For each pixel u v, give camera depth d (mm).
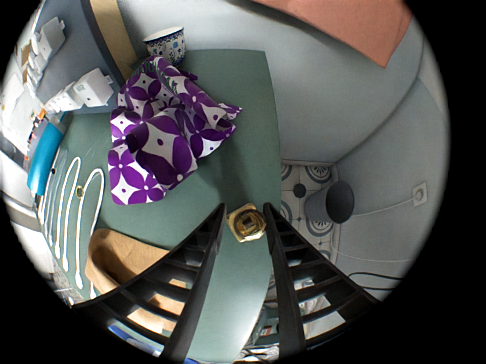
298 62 306
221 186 126
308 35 227
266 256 86
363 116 376
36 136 250
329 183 781
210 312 50
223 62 253
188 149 99
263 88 200
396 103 221
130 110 139
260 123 163
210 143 148
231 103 184
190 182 130
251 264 83
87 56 89
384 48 83
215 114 99
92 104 134
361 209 413
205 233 58
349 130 478
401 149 210
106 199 117
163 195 117
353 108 368
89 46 78
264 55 270
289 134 610
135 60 322
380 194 303
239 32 270
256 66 239
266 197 117
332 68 279
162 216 111
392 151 272
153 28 262
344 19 111
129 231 99
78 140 173
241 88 201
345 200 524
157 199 119
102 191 120
